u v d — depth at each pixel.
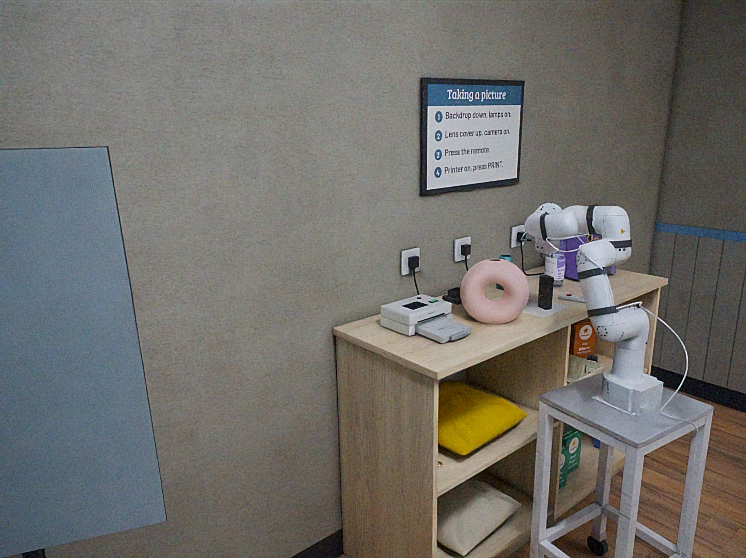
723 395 3.108
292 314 1.764
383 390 1.744
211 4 1.426
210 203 1.525
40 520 0.676
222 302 1.605
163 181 1.435
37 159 0.507
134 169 1.386
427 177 1.992
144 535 1.596
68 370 0.603
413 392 1.638
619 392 1.640
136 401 0.644
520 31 2.173
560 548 2.118
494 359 2.235
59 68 1.249
